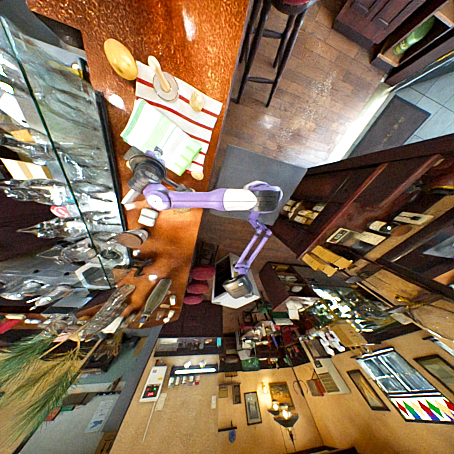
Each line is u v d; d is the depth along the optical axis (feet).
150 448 4.570
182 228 2.056
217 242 6.340
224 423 10.047
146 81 1.101
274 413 8.444
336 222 2.470
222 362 13.547
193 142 1.340
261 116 3.583
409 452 6.753
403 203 2.311
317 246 2.822
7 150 3.319
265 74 3.118
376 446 7.777
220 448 9.045
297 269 7.161
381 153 1.938
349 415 9.222
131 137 1.267
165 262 2.516
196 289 5.029
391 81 3.272
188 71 1.087
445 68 2.934
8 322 3.372
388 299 2.207
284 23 2.705
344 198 2.425
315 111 3.600
